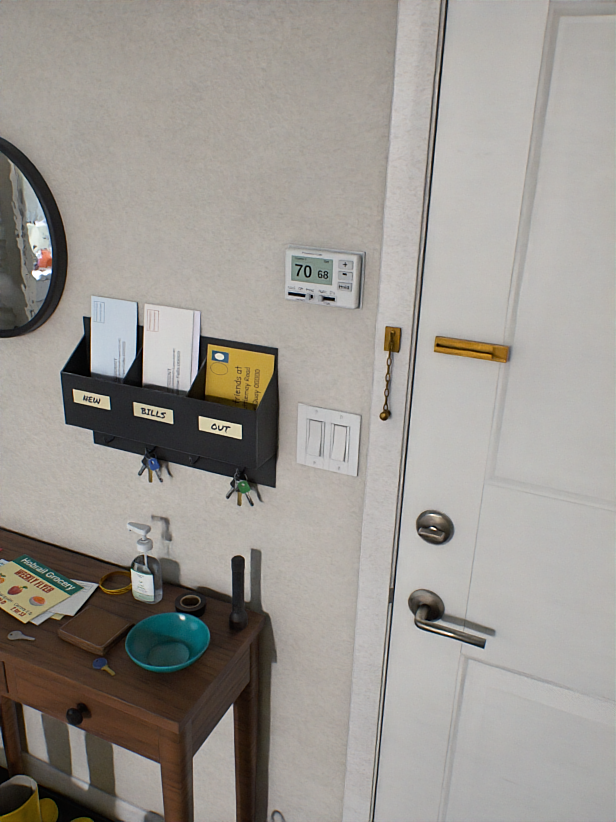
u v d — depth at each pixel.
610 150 0.937
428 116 1.005
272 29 1.065
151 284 1.307
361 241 1.115
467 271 1.062
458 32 0.963
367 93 1.038
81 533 1.608
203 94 1.144
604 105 0.923
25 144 1.322
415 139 1.021
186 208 1.225
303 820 1.612
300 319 1.203
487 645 1.259
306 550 1.358
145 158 1.226
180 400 1.267
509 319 1.061
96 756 1.868
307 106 1.081
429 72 0.985
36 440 1.570
